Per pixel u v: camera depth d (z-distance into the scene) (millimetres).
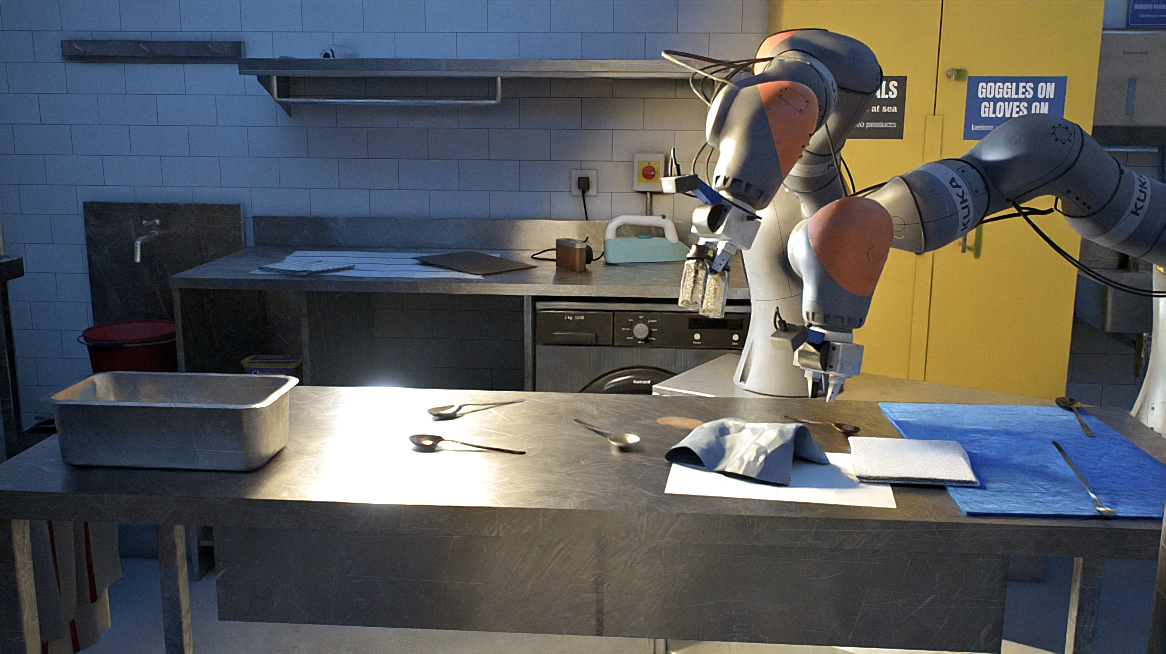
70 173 3705
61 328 3821
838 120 2066
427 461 1578
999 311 3105
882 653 2356
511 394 1930
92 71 3628
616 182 3572
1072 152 1791
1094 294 3267
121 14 3583
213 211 3651
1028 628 3001
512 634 2948
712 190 1690
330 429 1725
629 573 1446
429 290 3002
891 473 1499
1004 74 2974
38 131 3684
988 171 1865
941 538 1373
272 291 3713
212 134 3641
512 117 3555
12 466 1549
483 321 3701
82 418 1521
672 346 3056
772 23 3281
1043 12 2935
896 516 1384
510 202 3612
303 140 3622
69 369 3850
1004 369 3138
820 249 1697
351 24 3533
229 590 1495
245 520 1439
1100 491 1465
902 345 3146
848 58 1988
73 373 3852
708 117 1735
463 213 3631
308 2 3530
